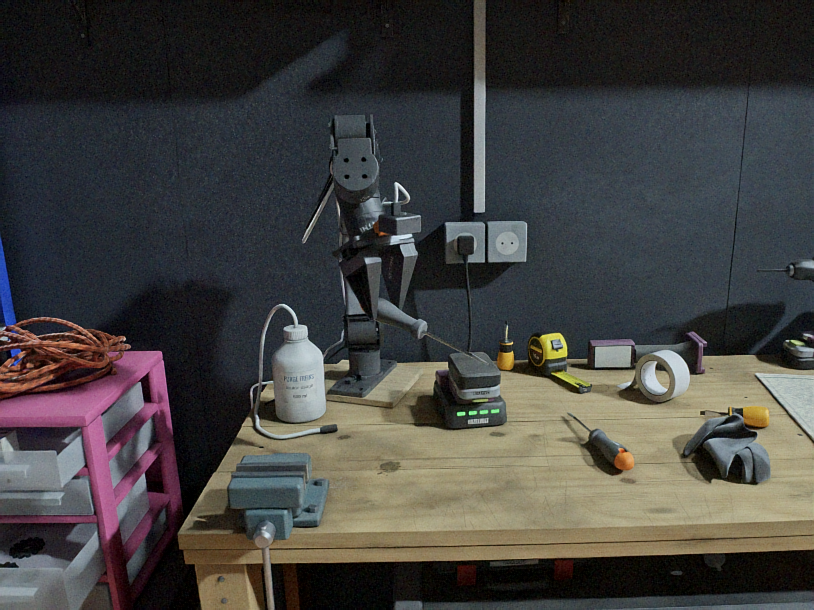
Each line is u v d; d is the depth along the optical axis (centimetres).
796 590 88.3
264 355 145.0
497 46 128.4
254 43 128.2
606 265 139.8
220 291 141.2
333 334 143.8
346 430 109.1
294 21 127.2
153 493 133.9
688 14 126.8
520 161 134.2
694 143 133.2
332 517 83.6
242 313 142.5
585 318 142.9
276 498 74.5
